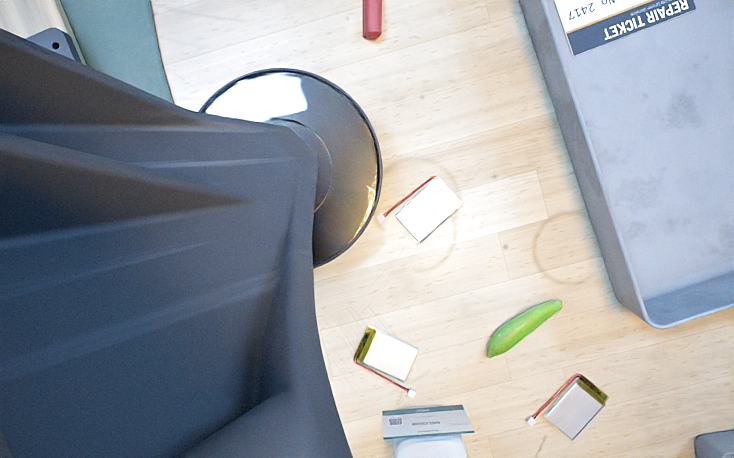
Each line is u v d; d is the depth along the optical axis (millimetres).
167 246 60
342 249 366
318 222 365
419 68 396
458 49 394
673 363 403
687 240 393
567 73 339
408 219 400
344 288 409
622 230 394
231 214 71
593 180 355
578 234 399
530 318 393
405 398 413
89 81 67
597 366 406
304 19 396
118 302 50
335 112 359
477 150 398
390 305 408
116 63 401
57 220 52
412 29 394
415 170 401
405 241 405
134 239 58
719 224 391
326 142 361
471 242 403
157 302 53
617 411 407
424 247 404
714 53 383
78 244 54
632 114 388
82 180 51
